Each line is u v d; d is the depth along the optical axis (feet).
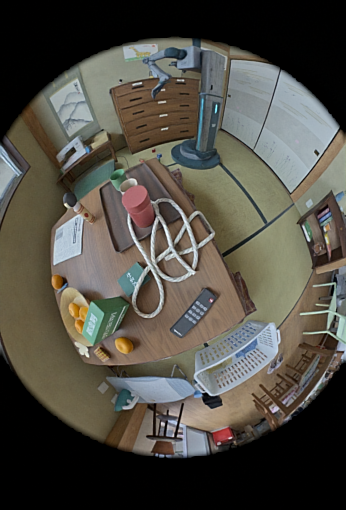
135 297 1.080
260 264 2.412
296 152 1.383
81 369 0.880
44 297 1.167
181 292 1.139
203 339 0.992
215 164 3.100
